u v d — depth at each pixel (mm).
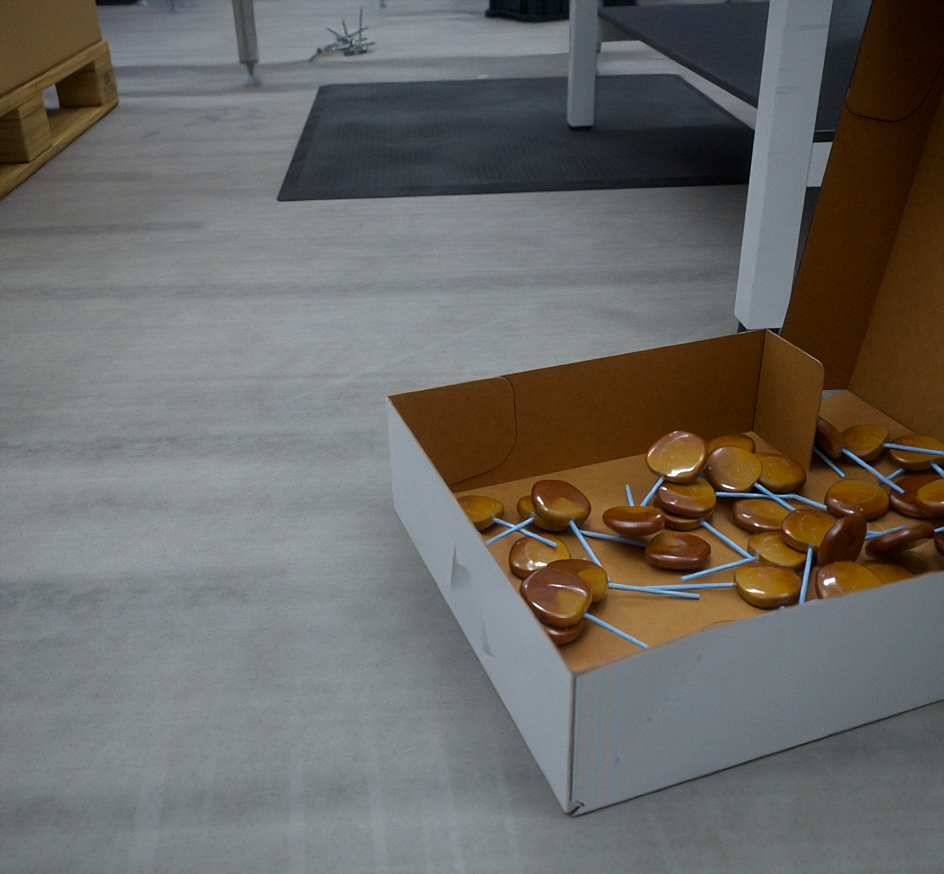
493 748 632
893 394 944
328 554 816
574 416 896
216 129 2200
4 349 1187
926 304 902
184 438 990
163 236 1550
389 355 1151
